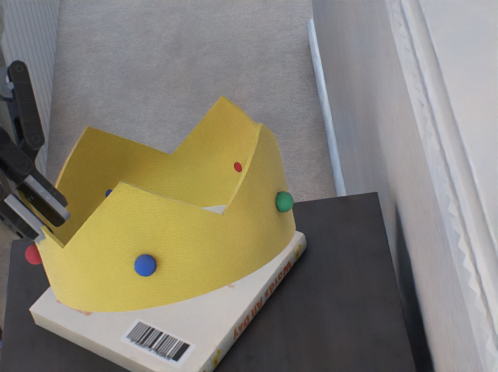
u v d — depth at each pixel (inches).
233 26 104.63
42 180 28.13
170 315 41.55
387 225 51.72
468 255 24.04
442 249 33.72
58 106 99.44
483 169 25.00
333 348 40.75
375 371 39.84
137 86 100.09
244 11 106.07
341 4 61.95
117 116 97.52
